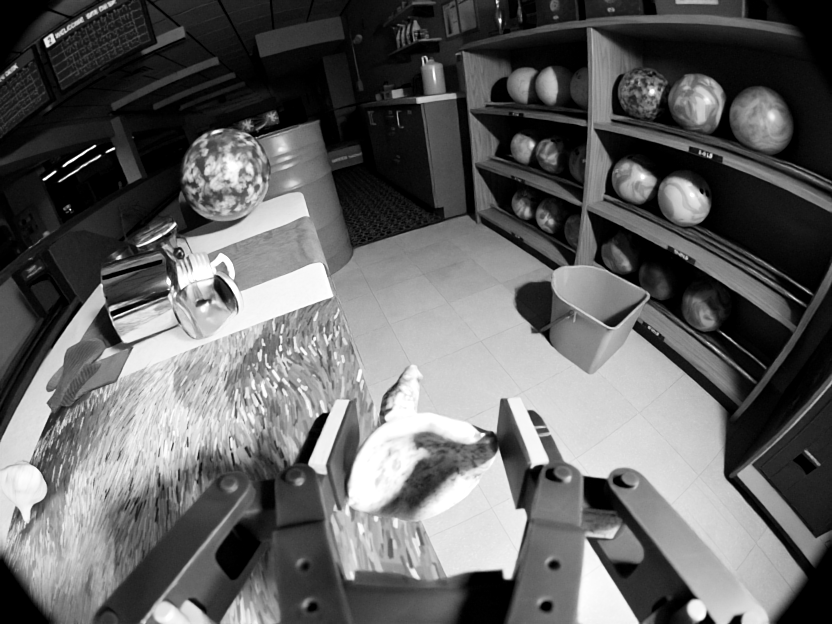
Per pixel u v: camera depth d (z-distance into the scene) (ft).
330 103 17.942
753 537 1.508
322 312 1.179
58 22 3.108
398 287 5.615
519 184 6.868
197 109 31.748
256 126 57.423
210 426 0.813
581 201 4.042
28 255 7.670
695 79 1.979
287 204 2.487
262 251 1.765
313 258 1.531
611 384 3.353
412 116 6.558
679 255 2.810
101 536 0.507
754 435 2.254
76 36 3.643
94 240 5.499
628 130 2.814
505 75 5.386
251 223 2.279
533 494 0.252
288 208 2.383
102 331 1.399
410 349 4.380
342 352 0.993
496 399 3.527
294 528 0.186
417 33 7.301
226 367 1.011
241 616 0.410
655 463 2.483
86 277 5.019
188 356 1.090
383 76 12.055
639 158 3.216
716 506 1.912
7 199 13.654
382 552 0.522
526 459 0.269
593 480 0.245
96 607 0.345
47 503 0.550
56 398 0.960
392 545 0.531
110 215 14.930
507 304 4.812
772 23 0.844
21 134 7.258
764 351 2.656
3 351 5.760
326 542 0.175
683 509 2.033
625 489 0.210
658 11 1.777
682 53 2.335
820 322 1.853
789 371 2.341
